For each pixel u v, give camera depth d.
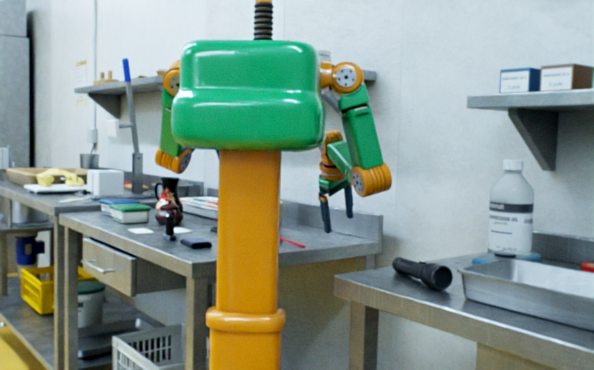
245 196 1.167
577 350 0.793
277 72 1.092
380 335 1.926
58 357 2.386
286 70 1.090
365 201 1.967
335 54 2.067
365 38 1.951
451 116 1.689
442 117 1.714
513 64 1.533
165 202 2.160
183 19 2.936
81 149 4.157
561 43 1.432
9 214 3.638
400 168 1.844
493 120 1.583
